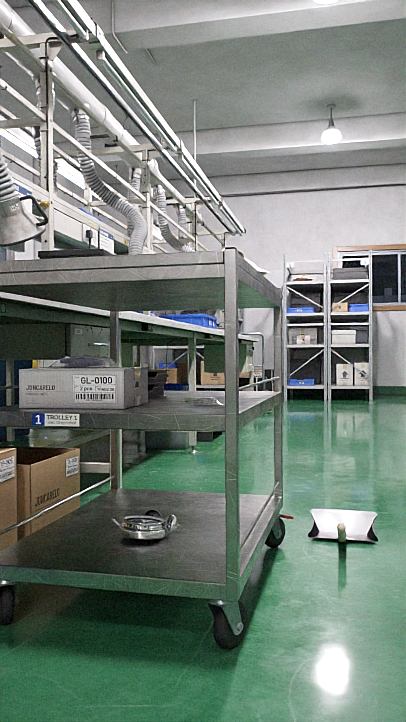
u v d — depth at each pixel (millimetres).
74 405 1372
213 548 1453
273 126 7561
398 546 1984
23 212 2069
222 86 6502
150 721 1042
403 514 2380
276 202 9650
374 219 9336
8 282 1337
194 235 5338
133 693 1129
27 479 1974
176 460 3644
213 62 5969
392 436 4649
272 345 9684
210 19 4671
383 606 1512
